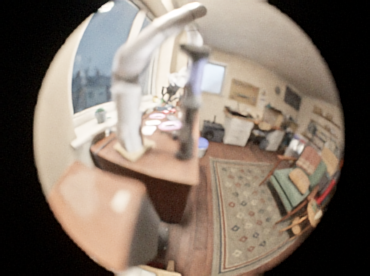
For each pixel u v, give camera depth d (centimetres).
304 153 68.8
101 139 34.0
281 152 214.4
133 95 20.7
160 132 46.2
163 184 27.2
